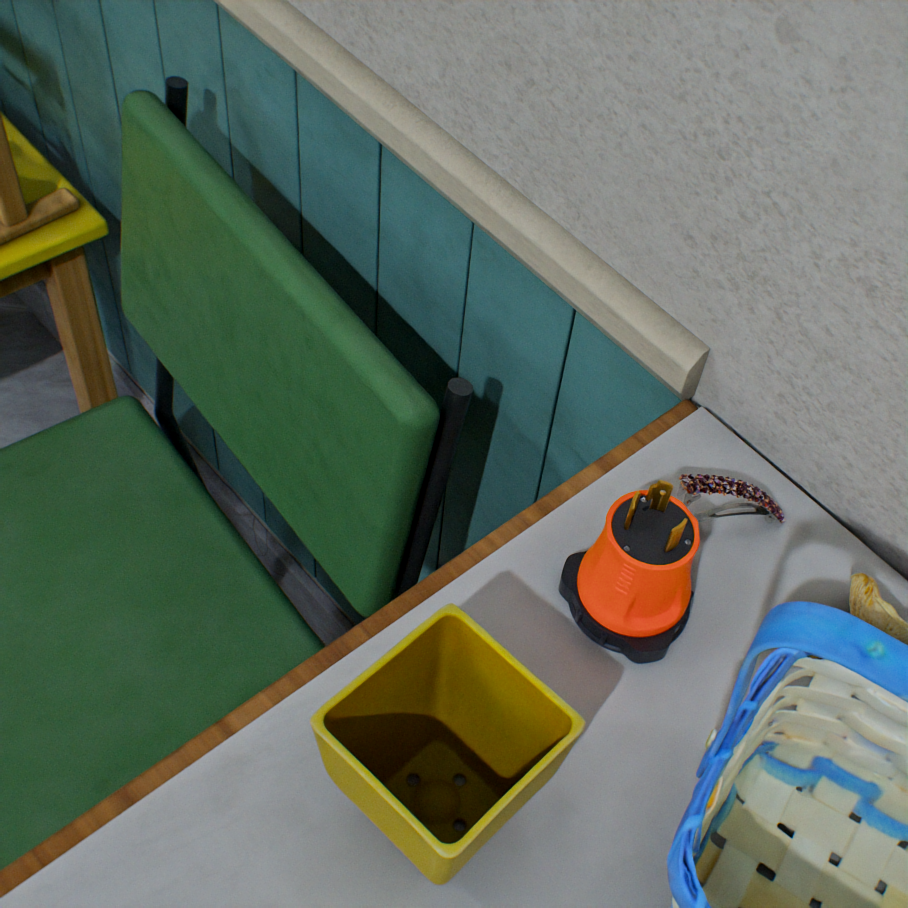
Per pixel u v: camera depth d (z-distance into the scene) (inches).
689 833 18.37
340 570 38.99
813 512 28.77
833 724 22.41
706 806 19.89
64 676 41.45
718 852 22.92
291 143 40.61
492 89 31.64
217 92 42.84
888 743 21.96
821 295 26.62
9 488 45.78
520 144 31.91
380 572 37.50
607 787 23.67
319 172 40.17
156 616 43.37
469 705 22.88
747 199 26.84
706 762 19.30
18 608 42.77
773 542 28.03
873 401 27.03
